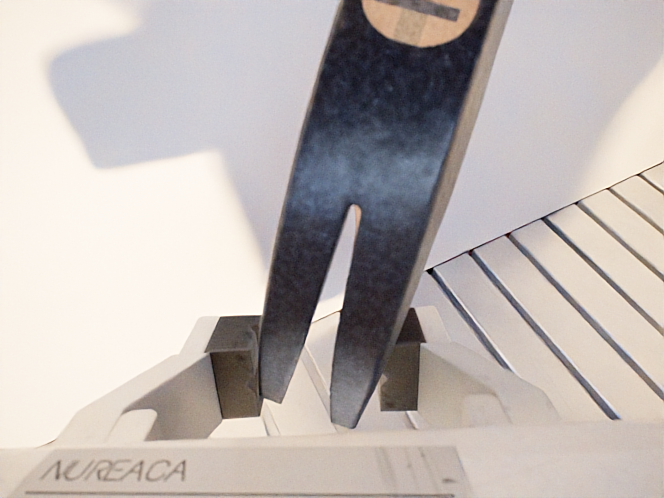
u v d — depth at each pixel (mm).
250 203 274
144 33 176
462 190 384
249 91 217
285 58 213
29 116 179
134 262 265
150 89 194
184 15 178
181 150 223
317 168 57
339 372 74
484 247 490
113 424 68
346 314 66
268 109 230
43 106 179
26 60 164
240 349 87
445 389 83
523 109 338
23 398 310
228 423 377
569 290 456
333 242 61
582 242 494
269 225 298
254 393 91
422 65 54
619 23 316
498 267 474
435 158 55
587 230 504
